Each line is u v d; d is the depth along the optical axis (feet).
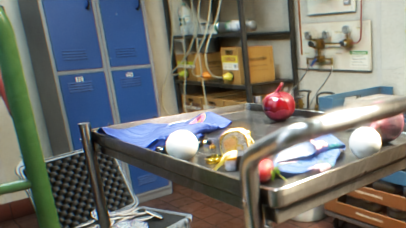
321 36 9.540
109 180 7.970
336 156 2.172
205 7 11.812
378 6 8.443
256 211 1.640
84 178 7.557
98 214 2.912
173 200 10.033
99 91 8.901
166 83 11.333
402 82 8.480
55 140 9.235
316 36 9.641
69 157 7.433
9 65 1.877
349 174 1.922
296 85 9.454
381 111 1.642
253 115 3.530
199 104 10.936
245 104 3.779
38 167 2.015
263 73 9.971
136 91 9.455
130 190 8.262
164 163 2.190
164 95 11.344
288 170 1.982
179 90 11.495
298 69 10.385
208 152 2.438
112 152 2.689
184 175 2.080
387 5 8.306
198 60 10.662
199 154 2.403
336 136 2.704
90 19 8.571
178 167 2.094
